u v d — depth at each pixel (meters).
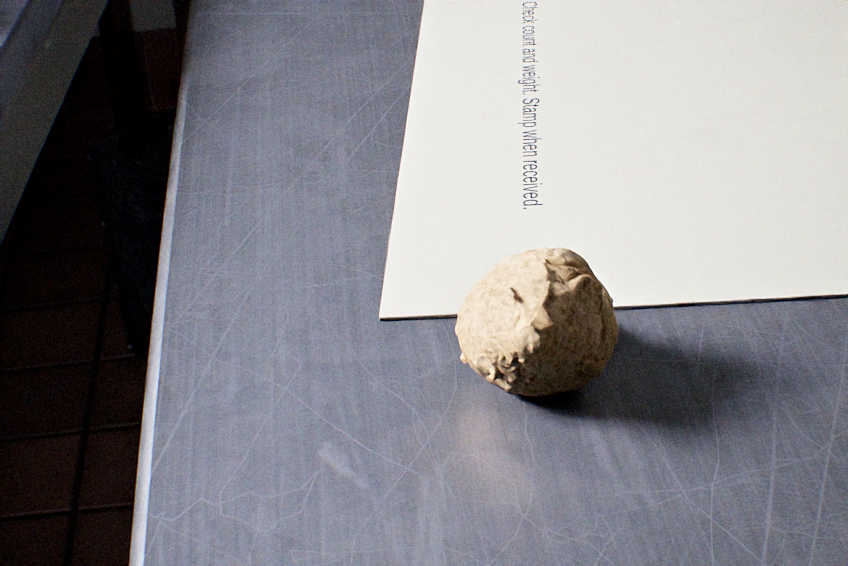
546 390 0.343
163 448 0.342
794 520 0.310
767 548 0.303
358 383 0.360
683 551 0.304
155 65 2.645
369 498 0.324
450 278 0.396
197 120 0.490
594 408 0.347
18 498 1.774
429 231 0.418
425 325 0.380
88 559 1.676
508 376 0.340
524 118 0.474
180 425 0.349
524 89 0.492
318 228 0.425
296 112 0.490
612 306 0.348
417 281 0.396
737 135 0.457
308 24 0.554
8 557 1.682
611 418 0.343
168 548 0.312
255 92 0.506
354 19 0.556
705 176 0.436
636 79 0.494
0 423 1.907
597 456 0.332
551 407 0.348
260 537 0.314
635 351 0.365
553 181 0.438
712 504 0.316
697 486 0.321
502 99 0.487
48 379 1.988
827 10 0.536
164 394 0.360
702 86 0.487
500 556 0.306
